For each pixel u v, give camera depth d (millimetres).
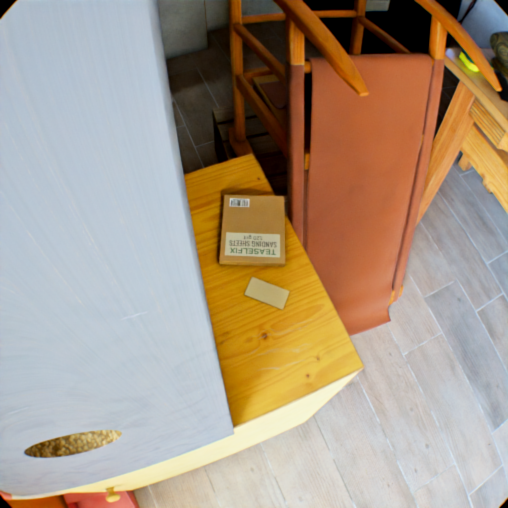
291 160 924
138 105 63
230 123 1543
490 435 1187
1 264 78
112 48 52
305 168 956
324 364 604
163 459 497
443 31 785
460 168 1812
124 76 57
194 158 1762
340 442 1198
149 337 143
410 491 1107
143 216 88
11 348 107
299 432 1213
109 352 139
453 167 1811
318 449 1186
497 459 1135
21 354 113
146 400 212
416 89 880
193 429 363
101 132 64
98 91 57
